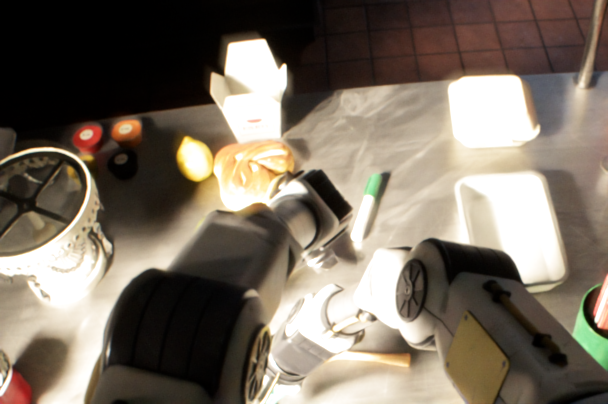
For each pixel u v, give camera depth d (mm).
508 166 1354
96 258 1211
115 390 413
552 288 1235
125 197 1299
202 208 1290
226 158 1288
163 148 1354
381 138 1376
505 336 525
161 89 2614
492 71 2692
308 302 889
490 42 2768
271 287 515
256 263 493
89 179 1083
